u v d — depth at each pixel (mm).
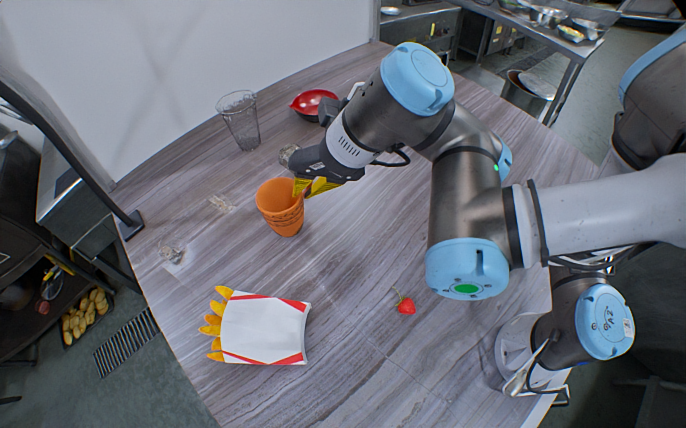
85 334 1244
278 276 496
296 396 393
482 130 235
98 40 389
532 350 327
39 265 1258
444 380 392
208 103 717
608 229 132
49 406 1014
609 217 129
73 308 1315
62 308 1111
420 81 189
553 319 296
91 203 834
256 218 562
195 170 645
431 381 393
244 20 612
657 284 707
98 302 1318
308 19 736
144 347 1225
